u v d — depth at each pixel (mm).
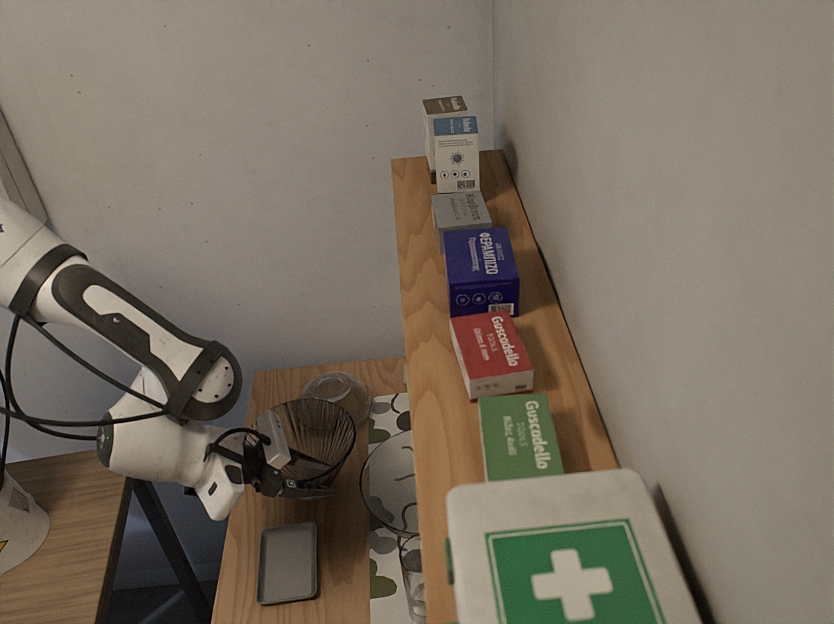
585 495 556
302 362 1678
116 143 1320
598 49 634
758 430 401
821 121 314
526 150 1034
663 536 523
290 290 1551
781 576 390
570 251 818
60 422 782
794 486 367
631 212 587
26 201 1320
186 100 1281
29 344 1586
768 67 353
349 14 1212
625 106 576
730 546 454
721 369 442
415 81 1291
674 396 528
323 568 1214
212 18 1200
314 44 1238
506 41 1115
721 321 435
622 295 634
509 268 862
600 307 712
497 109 1281
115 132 1307
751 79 371
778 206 357
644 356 589
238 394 933
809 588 362
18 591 1172
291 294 1557
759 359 392
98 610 1141
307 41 1234
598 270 706
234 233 1454
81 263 864
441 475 695
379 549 1236
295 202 1422
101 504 1304
